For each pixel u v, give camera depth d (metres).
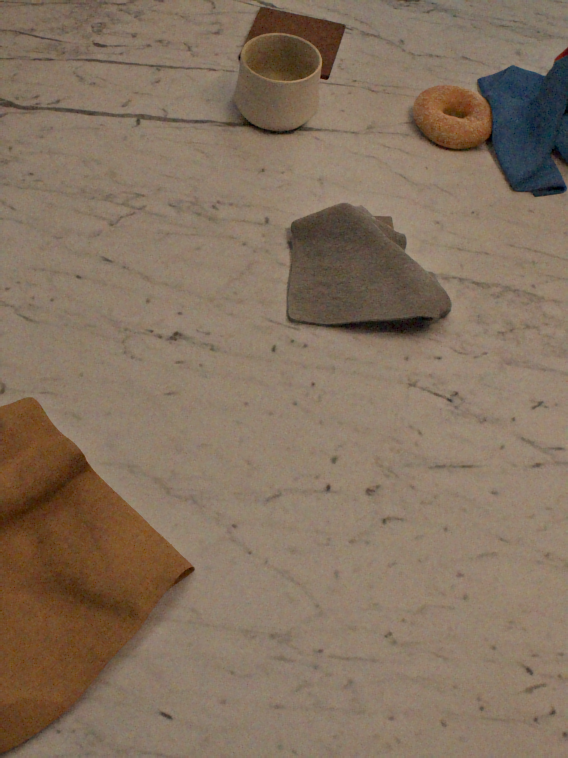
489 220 0.945
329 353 0.862
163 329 0.887
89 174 1.007
